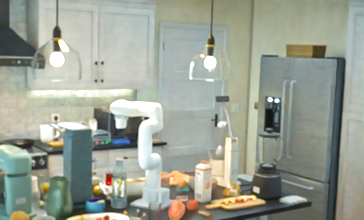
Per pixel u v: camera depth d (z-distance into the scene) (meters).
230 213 2.958
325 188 4.659
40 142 4.951
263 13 6.292
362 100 4.456
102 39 5.002
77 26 4.856
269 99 5.166
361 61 4.450
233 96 6.432
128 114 3.009
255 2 6.401
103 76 5.052
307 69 4.747
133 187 3.157
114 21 5.058
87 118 5.382
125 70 5.184
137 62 5.249
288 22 5.959
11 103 4.934
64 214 2.728
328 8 5.480
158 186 3.042
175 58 5.921
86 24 4.903
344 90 4.599
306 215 4.823
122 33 5.120
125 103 3.012
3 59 4.367
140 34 5.231
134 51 5.216
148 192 3.017
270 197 3.259
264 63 5.209
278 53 6.109
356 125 4.517
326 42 5.519
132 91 5.637
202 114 6.204
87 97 5.358
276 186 3.277
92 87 5.002
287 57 5.324
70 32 4.825
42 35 4.676
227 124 3.576
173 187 3.481
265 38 6.280
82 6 4.853
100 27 4.977
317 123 4.674
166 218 2.831
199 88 6.153
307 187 4.728
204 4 6.037
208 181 3.162
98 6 4.941
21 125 5.011
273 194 3.268
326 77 4.570
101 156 4.855
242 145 6.604
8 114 4.930
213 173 3.611
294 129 4.907
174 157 6.068
